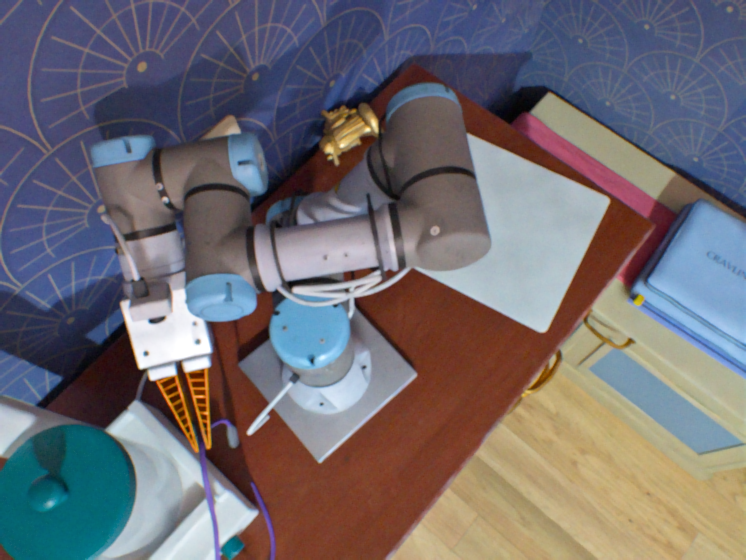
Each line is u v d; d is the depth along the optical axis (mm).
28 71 543
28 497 564
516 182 977
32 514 589
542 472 1758
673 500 1721
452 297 911
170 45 653
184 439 815
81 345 876
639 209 1500
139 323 604
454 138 548
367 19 919
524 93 1770
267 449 835
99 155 564
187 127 759
